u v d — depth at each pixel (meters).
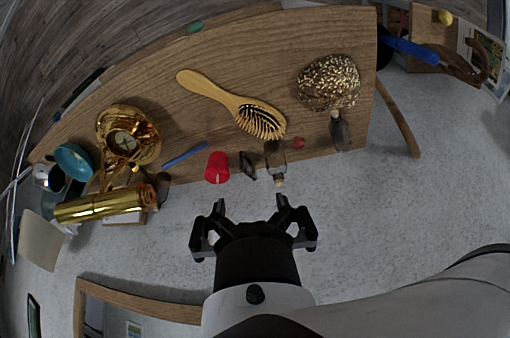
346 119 0.363
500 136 0.275
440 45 0.395
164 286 0.336
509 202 0.170
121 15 0.646
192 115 0.340
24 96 0.729
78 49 0.700
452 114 0.409
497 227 0.170
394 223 0.305
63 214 0.197
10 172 1.412
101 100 0.281
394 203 0.328
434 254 0.233
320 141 0.409
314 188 0.404
